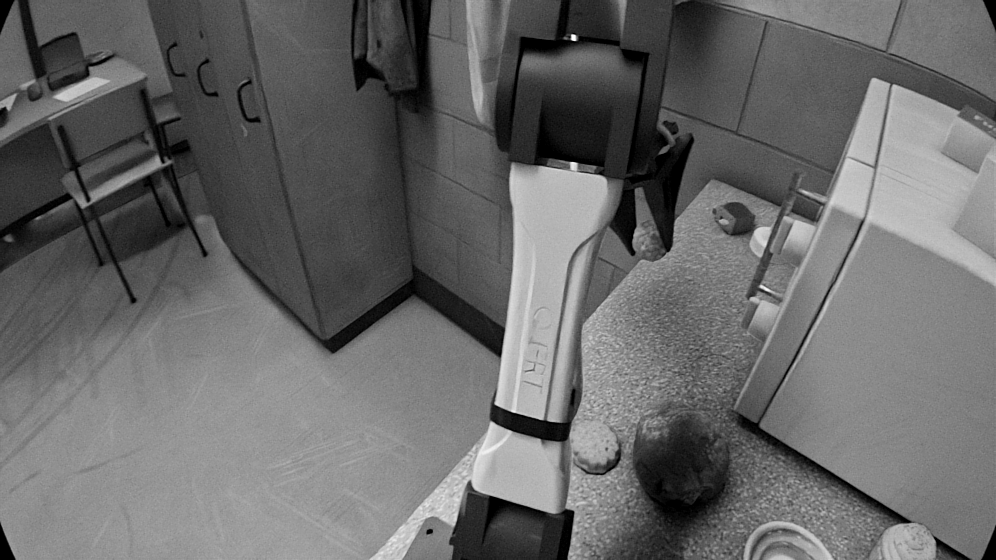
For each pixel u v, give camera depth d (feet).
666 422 1.544
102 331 6.031
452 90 4.472
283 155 4.344
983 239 1.069
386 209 5.665
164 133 7.588
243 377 5.606
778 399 1.588
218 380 5.555
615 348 2.032
